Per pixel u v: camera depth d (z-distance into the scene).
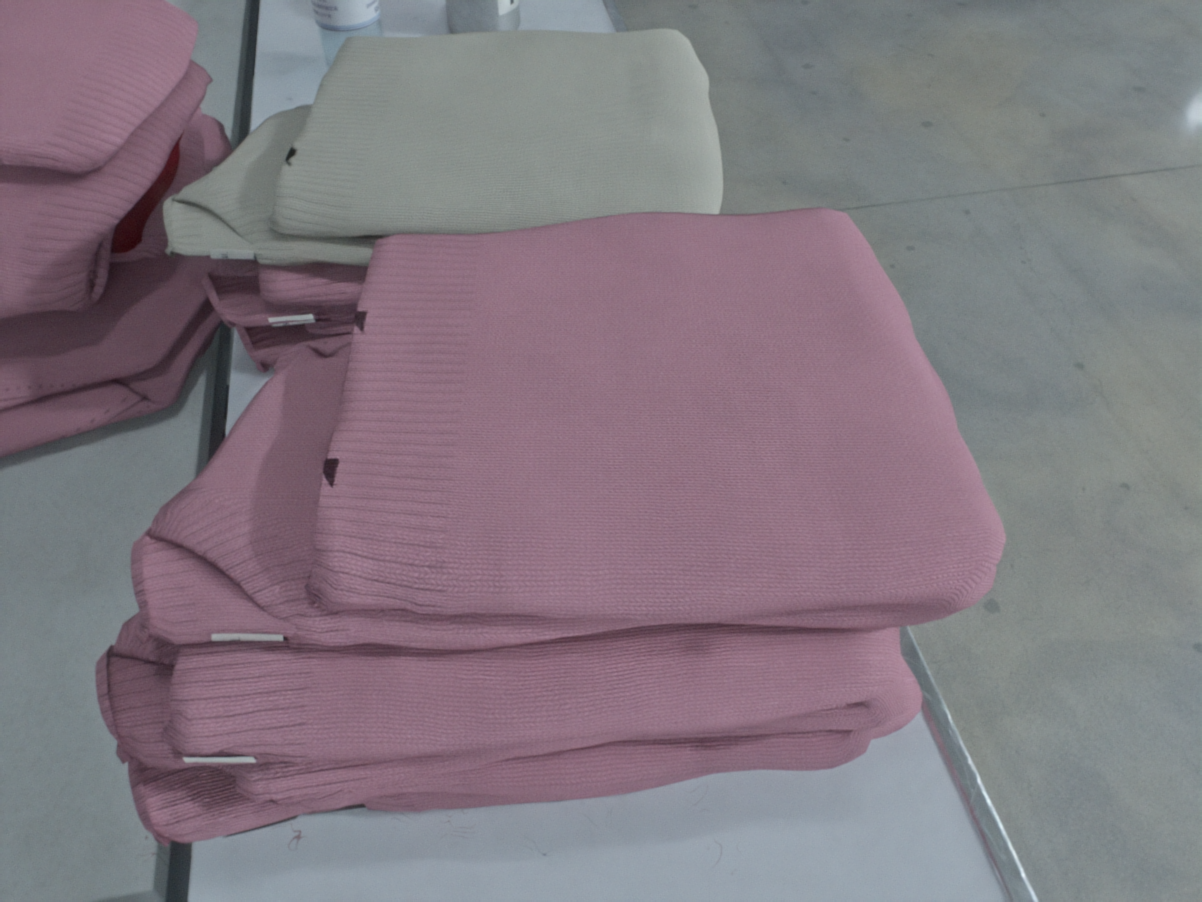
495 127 0.713
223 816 0.458
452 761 0.453
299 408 0.492
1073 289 2.222
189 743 0.411
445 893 0.494
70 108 0.733
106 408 0.832
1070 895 1.356
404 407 0.459
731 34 3.076
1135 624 1.640
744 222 0.558
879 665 0.422
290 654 0.427
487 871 0.501
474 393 0.464
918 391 0.468
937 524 0.408
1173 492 1.827
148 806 0.460
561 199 0.653
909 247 2.335
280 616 0.419
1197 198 2.450
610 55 0.784
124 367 0.838
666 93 0.743
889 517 0.411
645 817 0.518
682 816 0.518
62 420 0.824
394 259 0.534
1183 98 2.773
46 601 0.736
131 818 0.625
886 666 0.424
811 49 3.002
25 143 0.725
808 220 0.555
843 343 0.483
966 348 2.098
